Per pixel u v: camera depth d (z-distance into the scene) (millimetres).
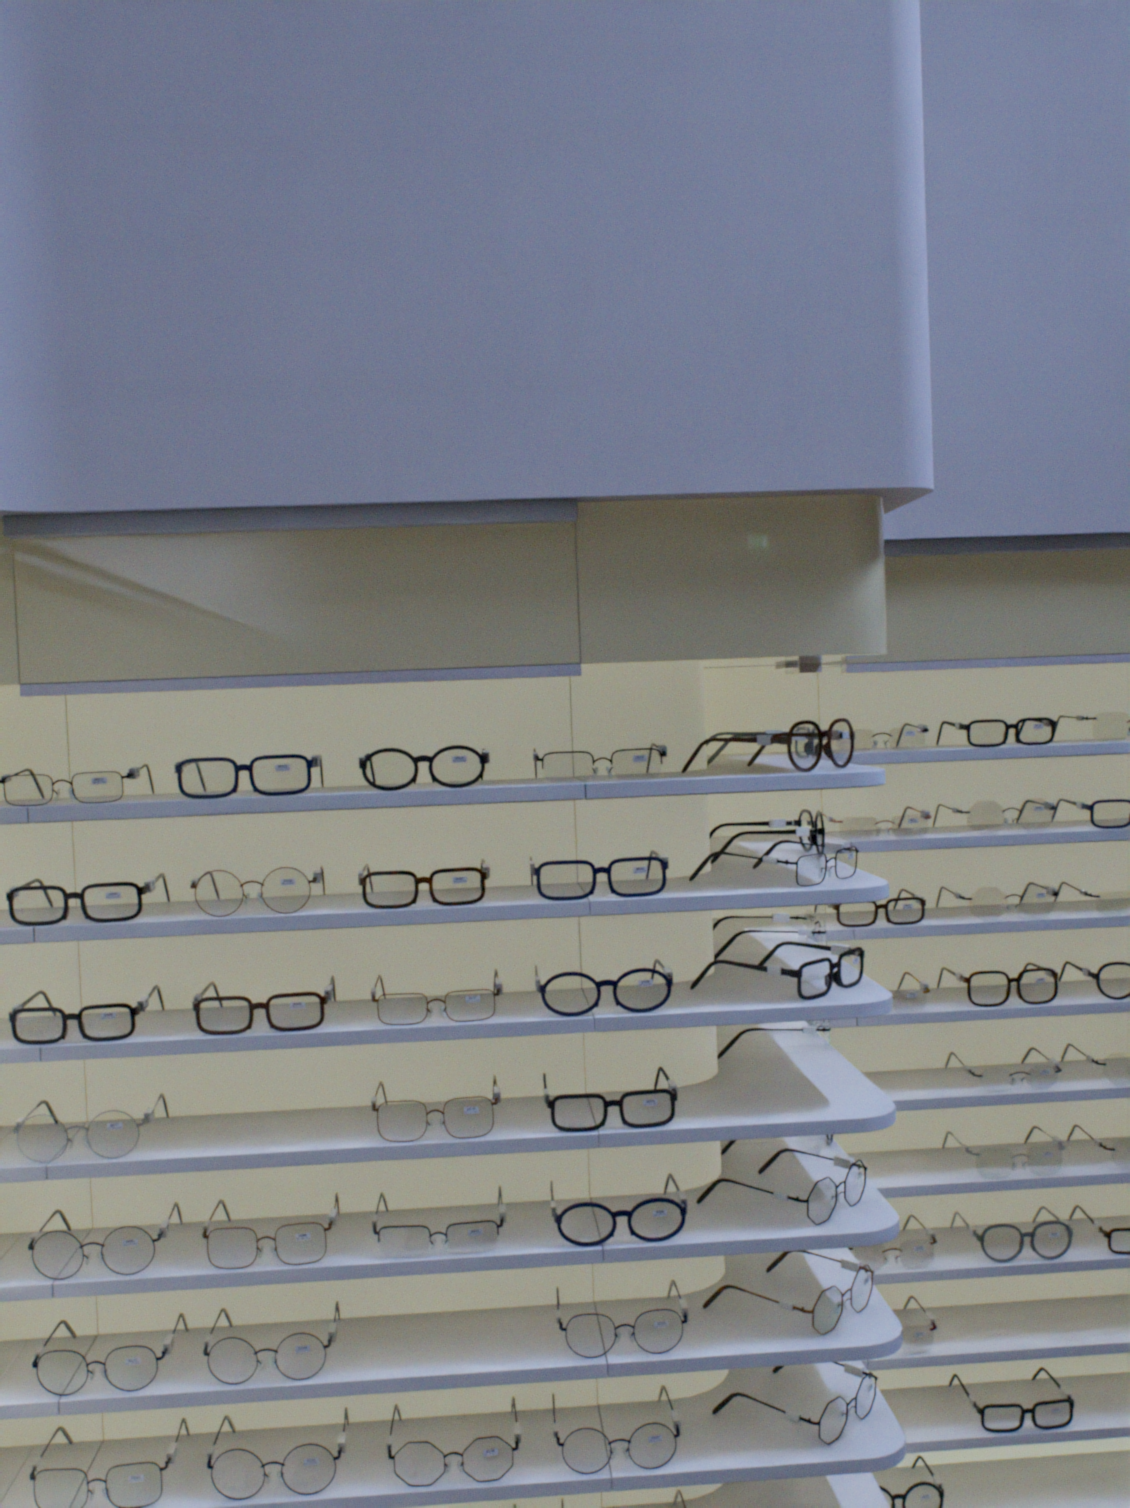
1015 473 1956
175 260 1405
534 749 1579
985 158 1939
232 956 1633
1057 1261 2045
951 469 1950
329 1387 1496
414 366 1424
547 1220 1600
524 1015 1524
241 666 1461
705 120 1435
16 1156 1504
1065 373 1956
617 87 1428
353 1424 1654
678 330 1440
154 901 1625
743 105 1437
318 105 1409
